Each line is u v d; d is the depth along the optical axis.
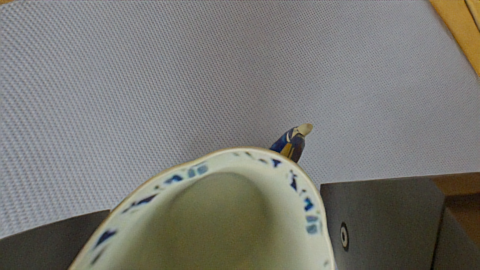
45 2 0.159
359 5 0.220
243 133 0.177
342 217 0.114
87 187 0.150
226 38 0.185
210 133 0.172
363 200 0.097
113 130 0.157
